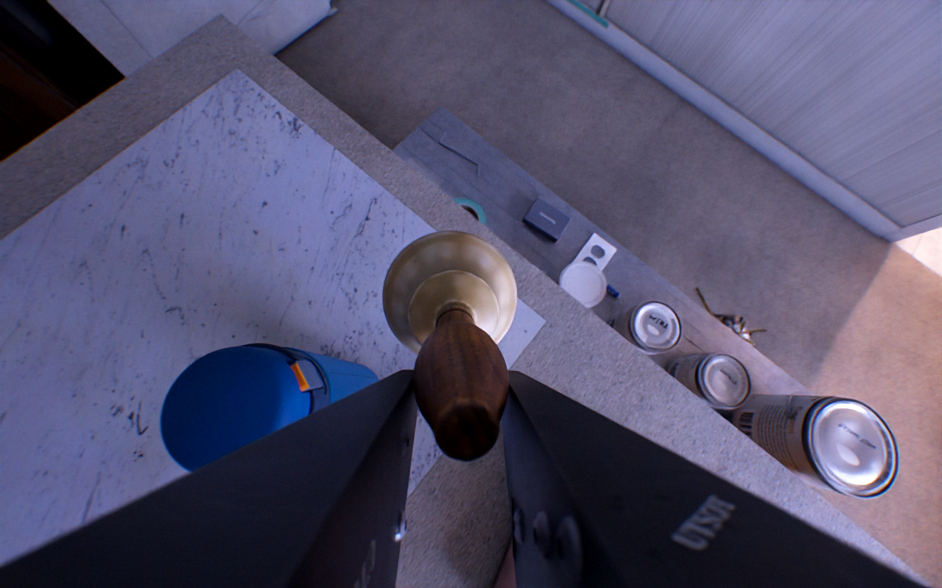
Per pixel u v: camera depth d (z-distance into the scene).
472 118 1.553
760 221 1.547
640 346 0.731
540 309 0.421
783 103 1.448
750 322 1.429
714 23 1.400
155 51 1.208
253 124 0.447
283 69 0.471
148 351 0.373
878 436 0.651
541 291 0.426
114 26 1.082
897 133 1.293
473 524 0.360
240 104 0.452
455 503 0.364
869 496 0.623
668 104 1.660
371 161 0.449
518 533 0.072
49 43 1.466
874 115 1.297
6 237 0.389
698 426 0.403
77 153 0.420
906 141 1.293
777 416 0.711
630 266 0.897
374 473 0.057
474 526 0.360
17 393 0.354
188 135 0.436
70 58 1.462
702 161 1.598
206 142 0.436
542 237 0.896
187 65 0.460
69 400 0.356
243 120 0.447
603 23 1.656
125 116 0.436
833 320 1.461
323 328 0.394
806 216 1.573
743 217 1.545
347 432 0.060
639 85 1.673
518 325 0.413
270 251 0.410
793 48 1.304
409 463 0.097
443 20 1.670
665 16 1.489
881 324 1.475
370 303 0.405
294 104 0.460
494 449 0.379
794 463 0.669
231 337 0.384
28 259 0.386
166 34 1.202
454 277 0.172
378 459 0.060
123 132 0.431
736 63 1.451
